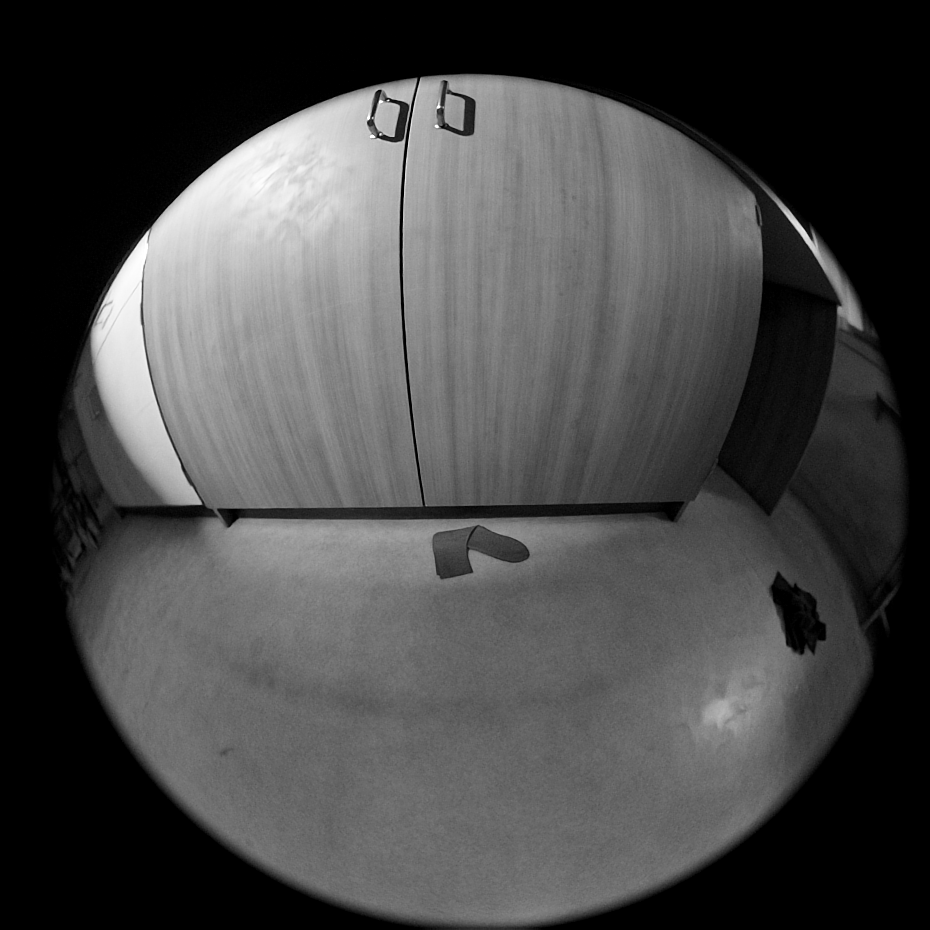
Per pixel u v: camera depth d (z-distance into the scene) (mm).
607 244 176
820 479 489
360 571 415
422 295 224
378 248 179
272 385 265
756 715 140
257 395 269
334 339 244
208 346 194
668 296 208
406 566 430
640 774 151
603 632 331
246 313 187
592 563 439
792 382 345
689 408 316
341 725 213
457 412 323
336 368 268
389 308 230
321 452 344
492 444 357
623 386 301
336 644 305
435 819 129
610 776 161
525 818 131
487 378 296
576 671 288
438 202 147
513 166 111
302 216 121
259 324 204
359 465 365
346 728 211
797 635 198
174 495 358
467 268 207
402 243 186
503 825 124
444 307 236
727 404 303
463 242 185
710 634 293
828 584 252
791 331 264
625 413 327
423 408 317
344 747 190
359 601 368
